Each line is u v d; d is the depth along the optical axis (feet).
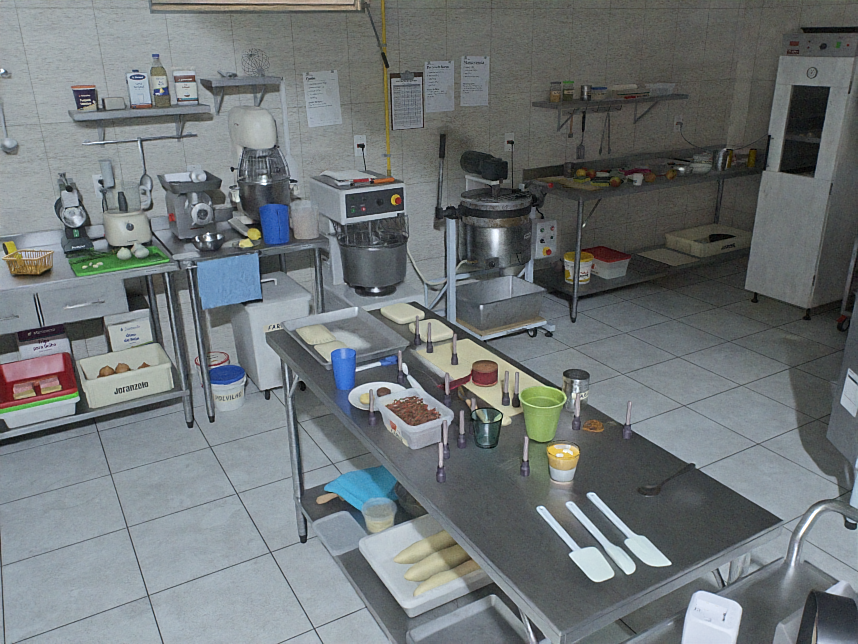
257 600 8.396
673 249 18.910
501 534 4.917
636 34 16.949
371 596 7.418
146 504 10.160
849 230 15.699
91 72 11.668
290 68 13.221
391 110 14.457
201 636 7.903
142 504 10.161
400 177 15.040
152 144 12.459
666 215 19.367
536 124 16.332
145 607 8.319
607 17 16.384
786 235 15.907
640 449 5.883
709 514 5.082
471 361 7.486
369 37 13.776
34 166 11.682
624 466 5.658
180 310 13.609
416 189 15.318
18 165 11.567
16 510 10.079
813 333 15.431
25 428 10.772
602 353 14.653
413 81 14.497
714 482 5.439
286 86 13.287
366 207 12.925
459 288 15.360
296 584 8.630
